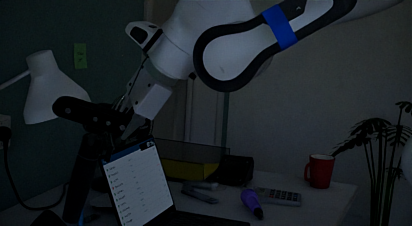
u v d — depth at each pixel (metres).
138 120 1.213
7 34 1.865
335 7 1.030
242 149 3.805
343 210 2.051
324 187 2.261
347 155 3.627
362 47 3.533
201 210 1.966
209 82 1.082
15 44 1.904
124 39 2.522
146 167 1.825
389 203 3.300
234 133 3.807
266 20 1.039
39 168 2.087
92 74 2.328
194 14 1.143
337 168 3.653
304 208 2.046
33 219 1.804
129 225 1.669
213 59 1.057
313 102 3.648
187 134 3.656
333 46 3.578
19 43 1.920
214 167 2.398
